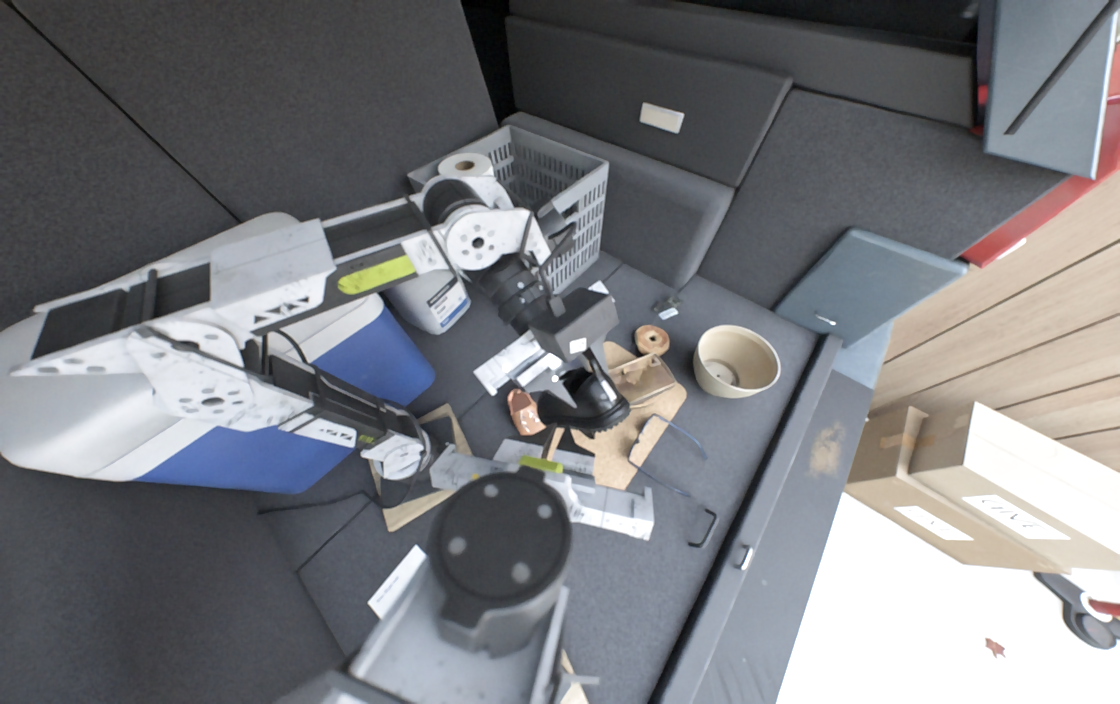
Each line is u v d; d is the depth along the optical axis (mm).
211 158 510
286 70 532
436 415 635
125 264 489
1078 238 628
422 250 237
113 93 428
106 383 319
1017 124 386
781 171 597
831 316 707
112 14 404
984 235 485
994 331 807
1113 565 702
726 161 633
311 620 461
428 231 228
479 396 675
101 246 466
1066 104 358
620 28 617
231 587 407
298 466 523
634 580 496
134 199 471
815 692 840
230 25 473
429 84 693
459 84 738
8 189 399
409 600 128
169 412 224
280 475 504
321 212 643
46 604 288
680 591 488
